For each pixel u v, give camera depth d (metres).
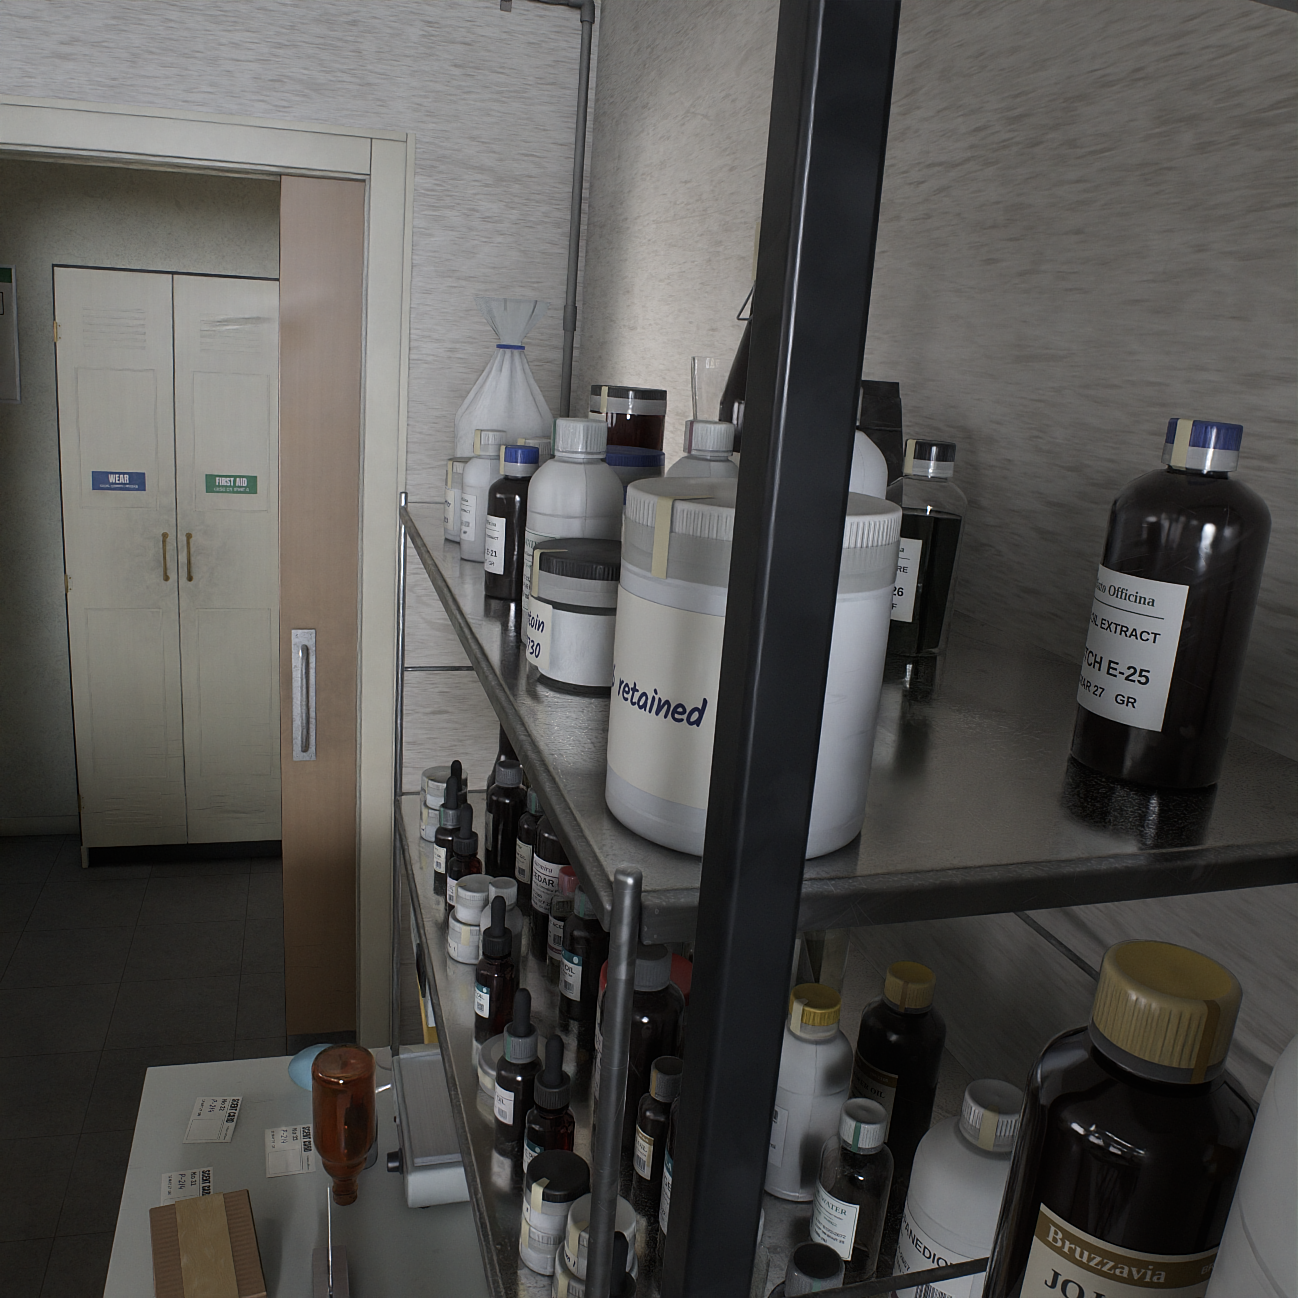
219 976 3.214
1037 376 0.880
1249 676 0.678
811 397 0.258
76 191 3.511
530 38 2.179
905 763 0.553
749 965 0.294
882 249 1.118
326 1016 2.660
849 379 0.259
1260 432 0.668
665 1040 0.773
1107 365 0.801
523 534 0.829
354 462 2.351
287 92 2.085
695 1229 0.314
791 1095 0.730
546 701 0.608
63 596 3.817
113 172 3.527
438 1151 1.225
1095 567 0.816
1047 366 0.868
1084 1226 0.278
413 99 2.150
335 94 2.109
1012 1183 0.303
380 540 2.339
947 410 1.007
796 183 0.246
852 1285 0.477
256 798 3.864
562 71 2.212
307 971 2.616
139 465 3.486
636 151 1.956
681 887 0.407
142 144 2.027
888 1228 0.729
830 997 0.741
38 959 3.211
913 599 0.750
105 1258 2.183
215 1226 1.107
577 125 2.218
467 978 0.991
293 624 2.402
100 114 1.995
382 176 2.158
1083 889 0.445
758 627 0.270
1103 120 0.799
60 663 3.870
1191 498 0.511
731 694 0.283
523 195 2.254
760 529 0.266
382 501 2.319
